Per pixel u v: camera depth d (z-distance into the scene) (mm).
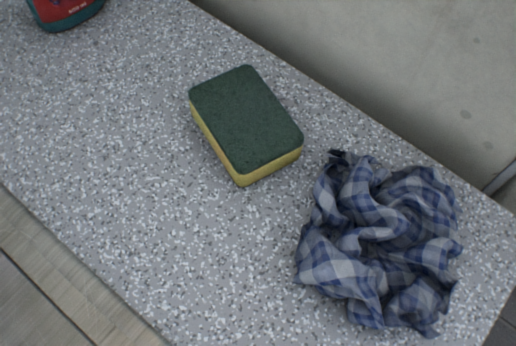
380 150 420
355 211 364
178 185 399
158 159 410
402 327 352
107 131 421
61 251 366
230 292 360
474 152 426
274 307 356
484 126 395
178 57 461
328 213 357
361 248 346
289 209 393
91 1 465
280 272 369
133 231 380
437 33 360
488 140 404
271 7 470
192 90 404
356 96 484
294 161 413
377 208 350
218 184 401
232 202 394
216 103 399
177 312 352
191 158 411
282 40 498
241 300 358
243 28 529
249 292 361
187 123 427
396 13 373
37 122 423
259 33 516
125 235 378
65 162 406
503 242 384
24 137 416
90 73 449
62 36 470
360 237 345
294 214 391
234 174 386
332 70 480
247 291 361
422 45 379
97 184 397
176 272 366
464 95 386
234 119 392
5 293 518
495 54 337
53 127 421
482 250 381
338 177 397
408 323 330
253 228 384
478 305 360
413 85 418
